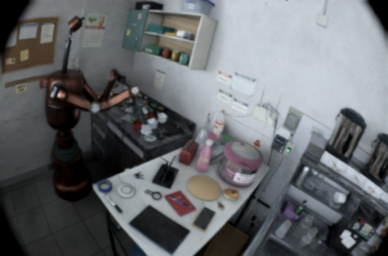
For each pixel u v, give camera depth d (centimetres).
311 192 108.9
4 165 127.8
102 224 163.3
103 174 225.0
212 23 151.2
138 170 113.0
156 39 200.8
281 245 126.3
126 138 172.3
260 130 156.0
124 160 181.3
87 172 192.6
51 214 143.7
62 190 159.6
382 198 72.1
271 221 121.5
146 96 229.6
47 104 124.7
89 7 150.7
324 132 121.6
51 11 117.0
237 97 162.6
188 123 197.1
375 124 92.8
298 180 113.4
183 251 73.9
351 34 90.0
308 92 124.5
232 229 158.6
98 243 142.8
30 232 111.5
